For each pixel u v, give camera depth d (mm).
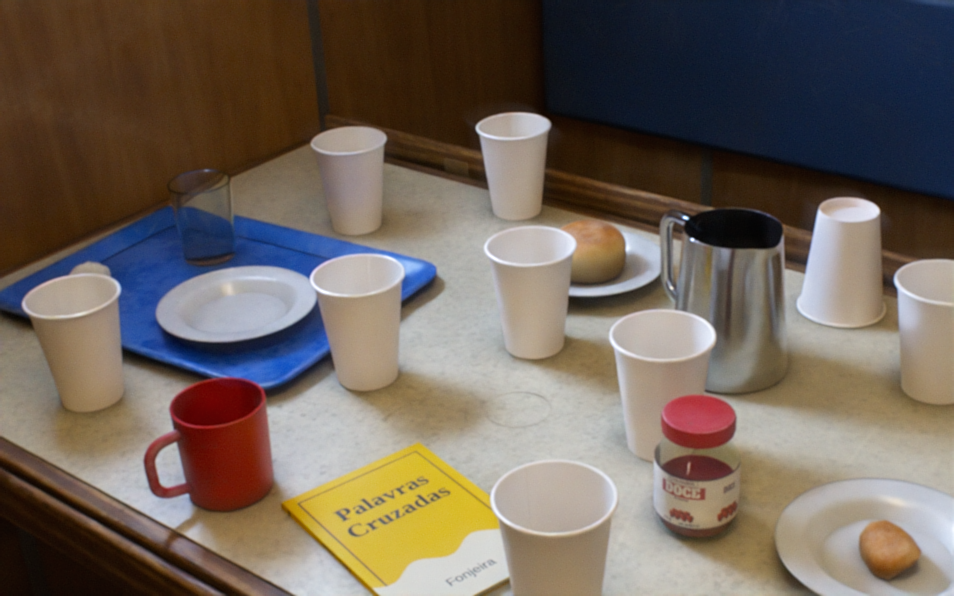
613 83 2218
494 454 1191
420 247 1583
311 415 1264
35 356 1393
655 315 1181
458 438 1217
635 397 1139
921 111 1899
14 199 1583
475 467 1175
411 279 1500
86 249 1584
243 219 1640
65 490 1175
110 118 1662
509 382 1300
